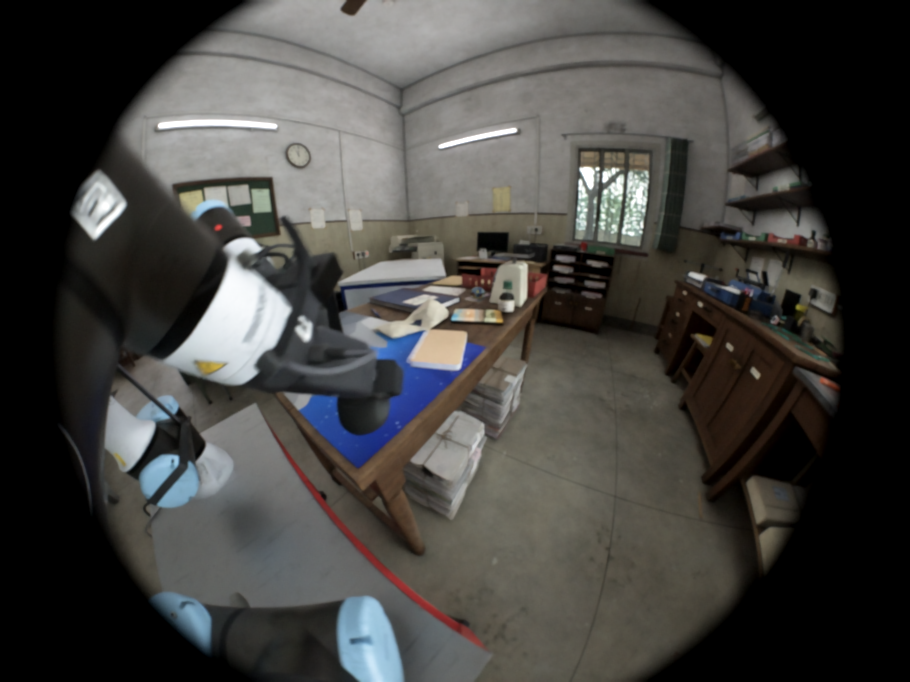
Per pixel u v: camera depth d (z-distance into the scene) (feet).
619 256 6.952
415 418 1.051
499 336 1.874
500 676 0.827
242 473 1.106
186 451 0.665
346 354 0.410
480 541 2.203
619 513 2.217
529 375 5.418
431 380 1.329
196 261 0.174
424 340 1.714
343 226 8.574
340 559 0.769
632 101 4.171
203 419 3.733
